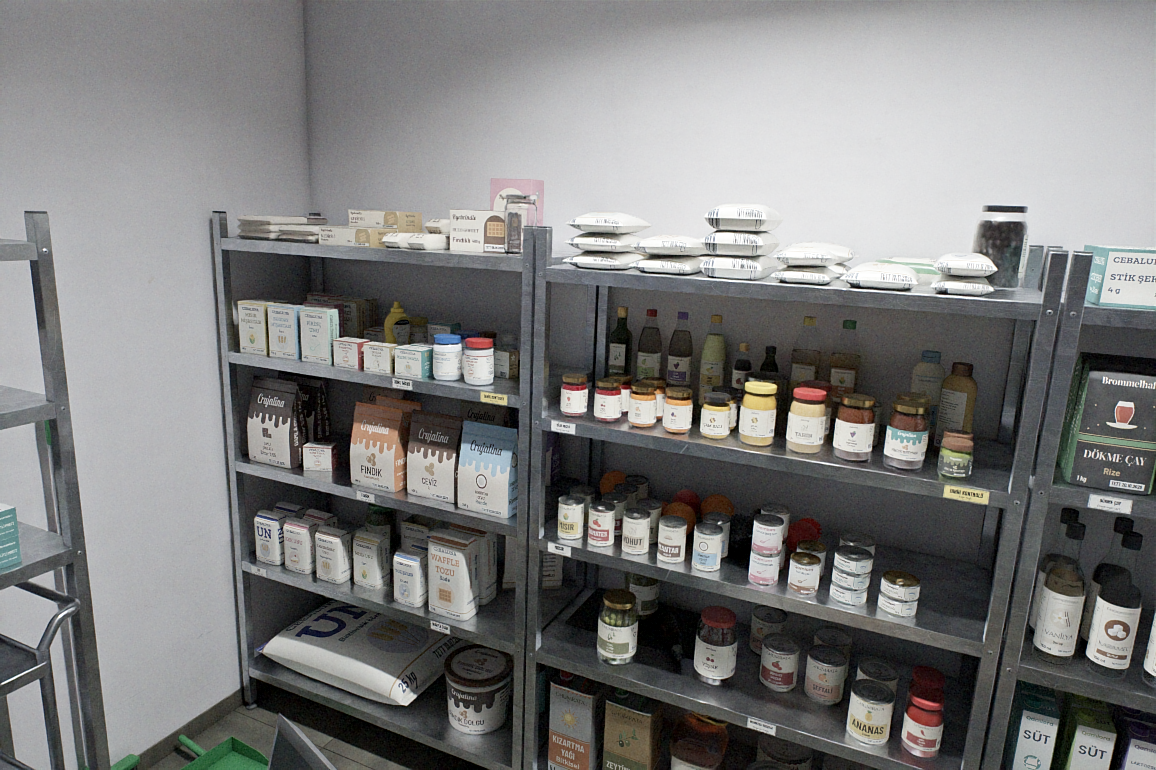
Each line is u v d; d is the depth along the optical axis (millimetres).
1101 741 1632
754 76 2096
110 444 2258
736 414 1965
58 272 2063
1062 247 1828
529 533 2136
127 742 2435
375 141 2672
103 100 2113
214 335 2539
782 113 2082
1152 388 1479
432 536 2355
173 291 2382
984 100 1877
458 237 2199
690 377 2258
